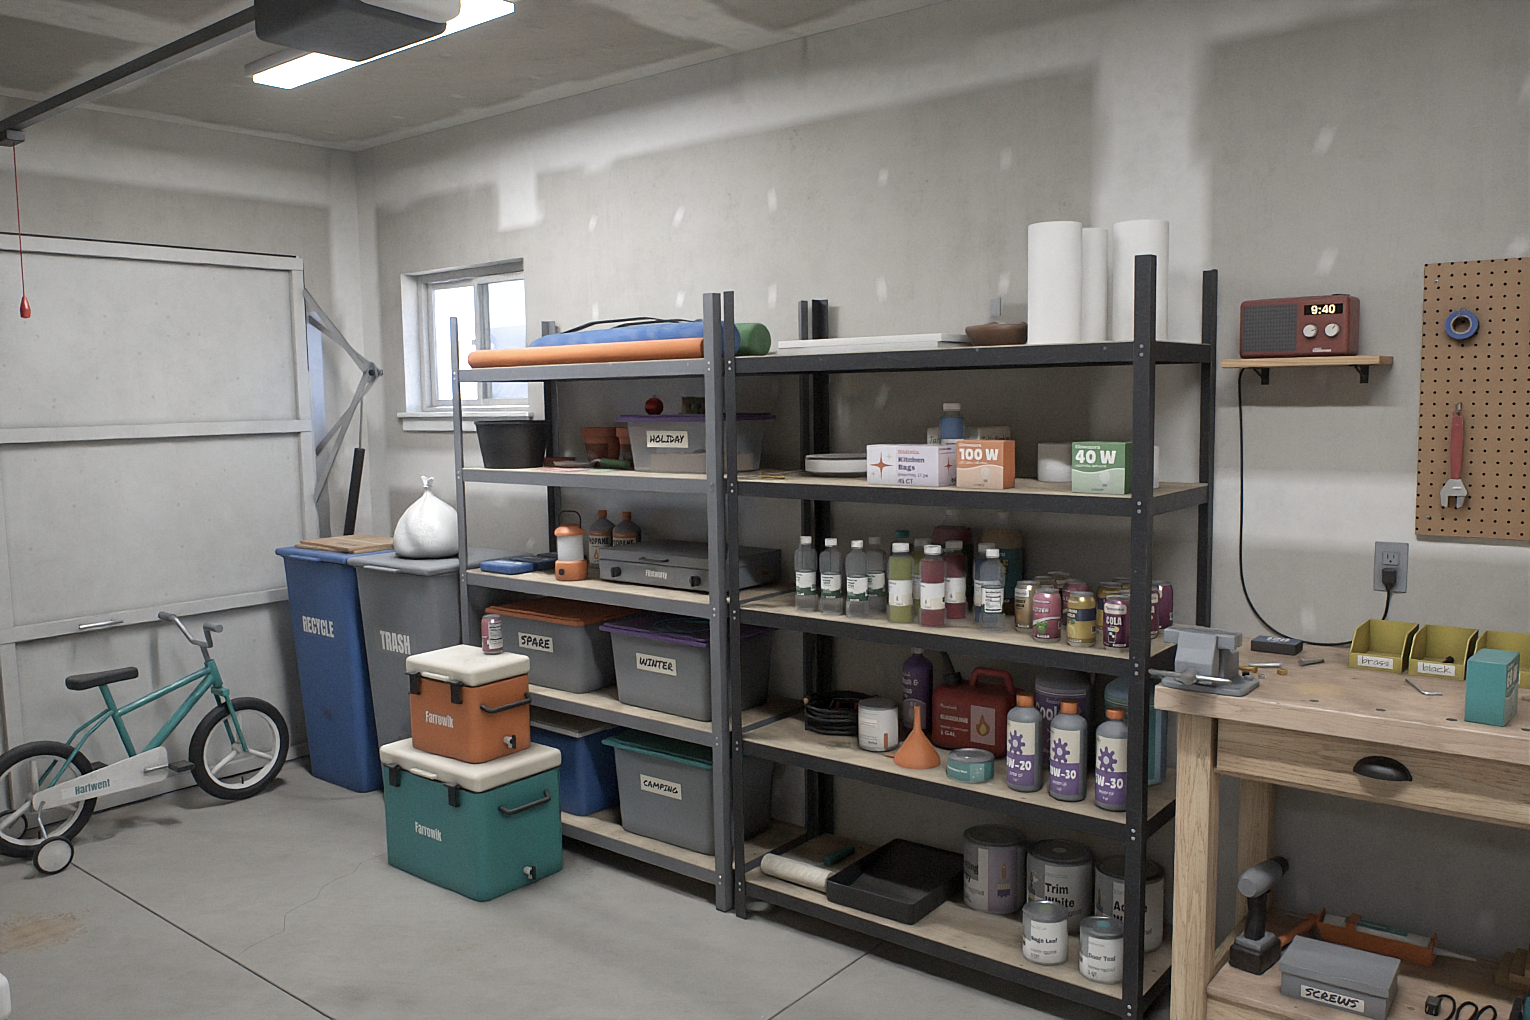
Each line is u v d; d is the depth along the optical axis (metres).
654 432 3.587
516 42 3.552
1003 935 3.000
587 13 3.296
